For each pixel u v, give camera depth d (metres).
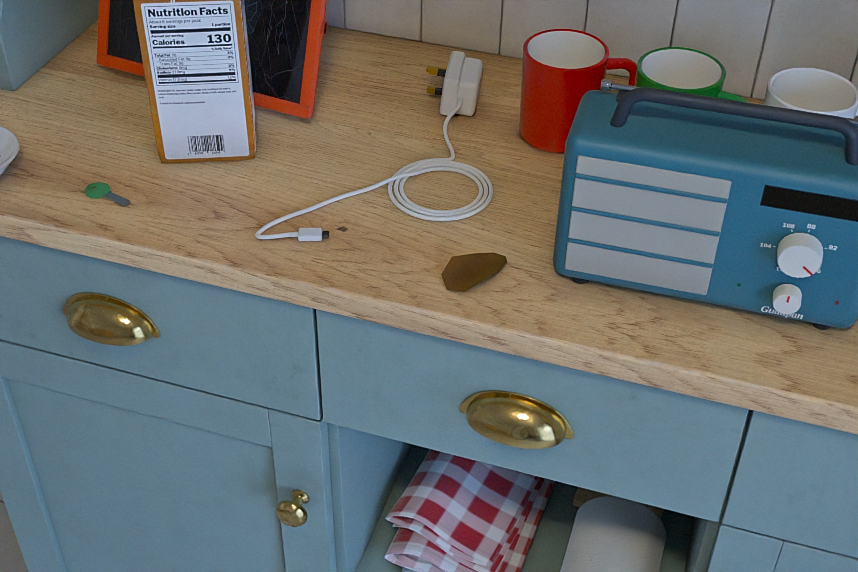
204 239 1.023
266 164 1.113
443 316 0.951
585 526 1.273
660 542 1.276
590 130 0.894
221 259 1.002
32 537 1.424
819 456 0.936
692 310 0.959
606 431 0.995
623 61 1.107
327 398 1.085
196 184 1.086
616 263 0.947
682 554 1.355
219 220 1.044
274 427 1.137
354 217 1.051
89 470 1.305
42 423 1.276
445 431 1.061
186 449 1.221
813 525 0.987
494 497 1.364
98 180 1.089
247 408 1.132
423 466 1.389
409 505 1.332
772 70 1.192
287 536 1.248
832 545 0.995
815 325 0.943
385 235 1.031
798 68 1.077
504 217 1.054
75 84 1.222
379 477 1.347
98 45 1.215
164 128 1.085
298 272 0.989
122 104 1.193
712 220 0.895
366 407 1.075
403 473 1.443
